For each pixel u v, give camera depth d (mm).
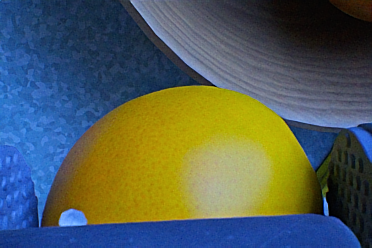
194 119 115
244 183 109
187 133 112
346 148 113
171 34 185
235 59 209
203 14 218
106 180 110
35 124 256
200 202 105
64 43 249
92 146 118
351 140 109
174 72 265
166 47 182
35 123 256
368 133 107
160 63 262
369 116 212
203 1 226
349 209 113
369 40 247
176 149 109
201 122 114
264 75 212
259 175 111
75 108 258
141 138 112
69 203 114
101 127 122
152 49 259
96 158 115
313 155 297
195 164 108
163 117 116
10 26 242
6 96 249
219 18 226
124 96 262
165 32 182
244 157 111
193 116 115
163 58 262
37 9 242
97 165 113
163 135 112
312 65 231
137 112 120
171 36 184
